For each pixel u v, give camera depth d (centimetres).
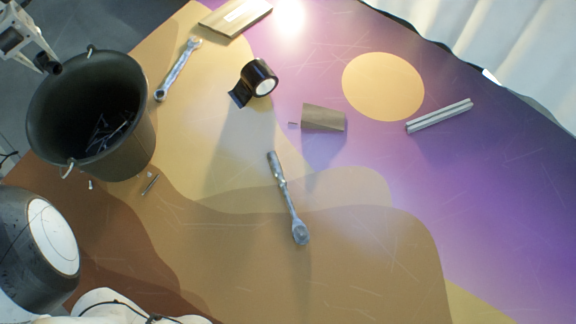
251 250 92.0
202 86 112.0
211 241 92.9
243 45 118.5
